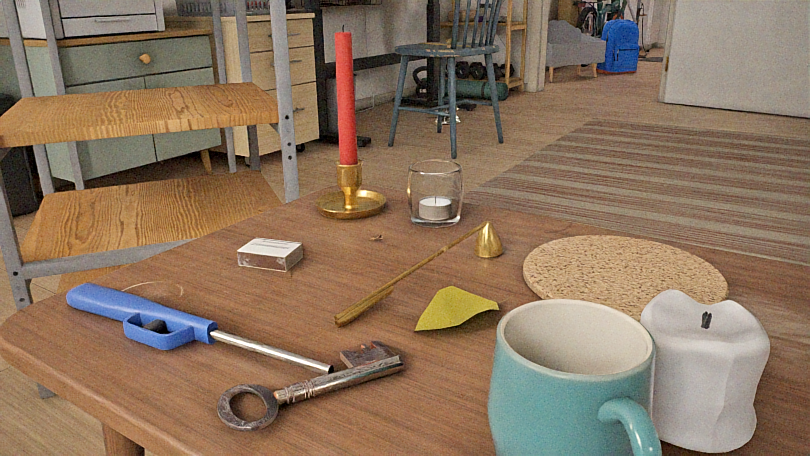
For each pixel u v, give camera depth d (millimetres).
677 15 3692
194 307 536
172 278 592
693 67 3712
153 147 2182
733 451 358
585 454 287
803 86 3361
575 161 2574
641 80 4893
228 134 2064
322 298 549
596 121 3358
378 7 3818
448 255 634
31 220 2002
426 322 497
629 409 269
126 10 2007
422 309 527
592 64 5042
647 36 7195
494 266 607
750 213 1952
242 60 1481
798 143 2833
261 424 373
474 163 2585
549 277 559
